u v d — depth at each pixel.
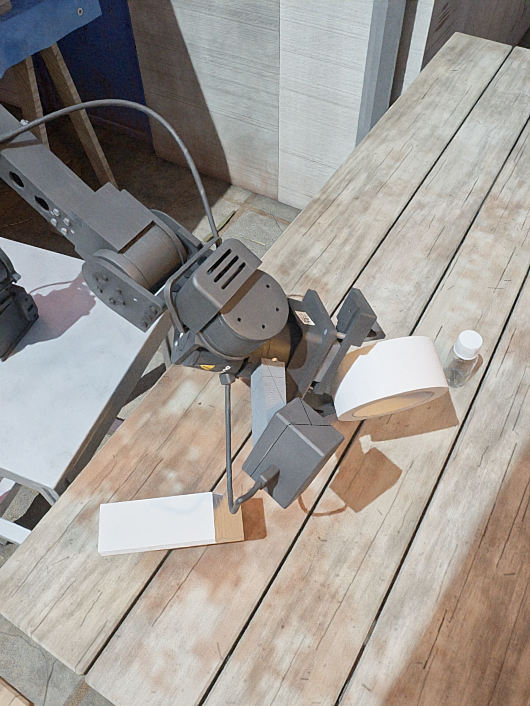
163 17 1.829
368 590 0.581
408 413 0.708
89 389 0.789
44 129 1.769
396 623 0.562
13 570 0.594
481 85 1.192
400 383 0.478
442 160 1.027
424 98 1.159
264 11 1.631
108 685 0.529
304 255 0.879
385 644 0.550
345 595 0.578
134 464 0.669
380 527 0.621
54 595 0.579
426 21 1.417
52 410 0.769
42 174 0.433
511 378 0.738
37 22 1.517
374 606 0.571
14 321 0.819
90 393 0.785
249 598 0.577
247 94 1.881
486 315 0.803
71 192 0.439
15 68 1.643
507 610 0.567
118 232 0.433
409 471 0.660
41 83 2.464
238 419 0.705
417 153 1.040
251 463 0.414
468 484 0.650
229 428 0.480
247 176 2.159
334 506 0.636
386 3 1.352
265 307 0.408
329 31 1.573
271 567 0.596
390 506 0.635
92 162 2.100
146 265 0.439
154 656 0.544
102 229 0.429
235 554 0.604
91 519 0.628
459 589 0.580
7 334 0.812
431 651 0.545
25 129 0.423
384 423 0.699
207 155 2.190
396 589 0.581
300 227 0.918
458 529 0.619
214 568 0.595
